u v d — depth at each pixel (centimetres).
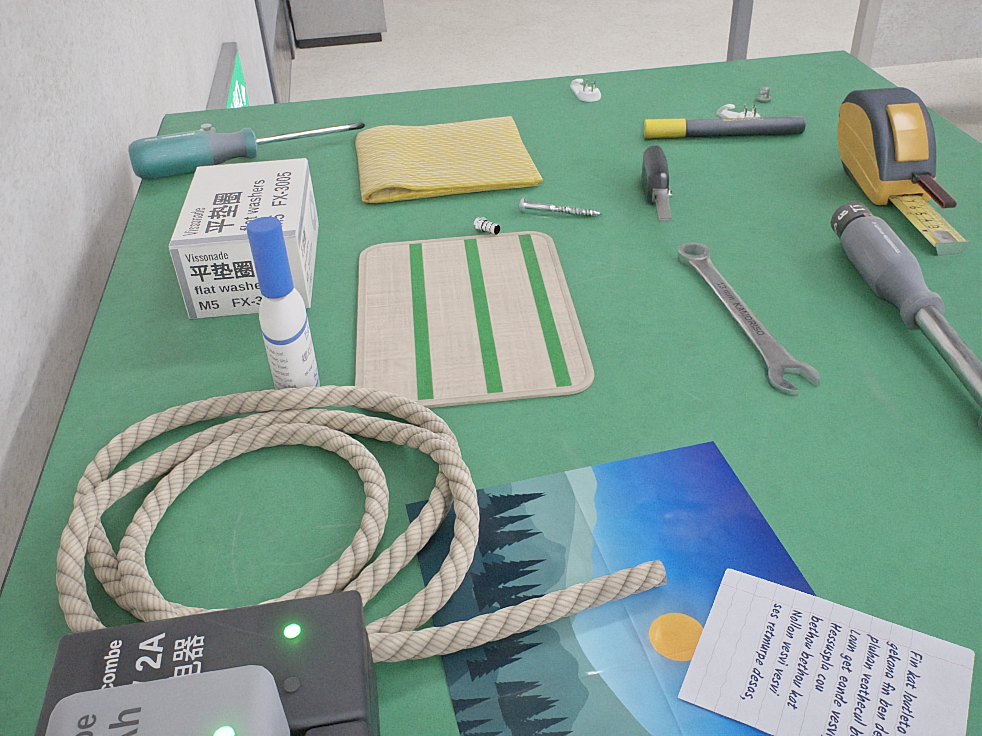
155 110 105.7
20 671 39.1
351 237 68.7
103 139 83.5
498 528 44.6
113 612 41.4
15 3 66.0
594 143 80.9
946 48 233.9
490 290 61.6
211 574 43.0
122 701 26.0
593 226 68.8
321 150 81.8
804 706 36.3
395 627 38.9
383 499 45.1
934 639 38.7
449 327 58.3
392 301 61.0
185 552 44.1
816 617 39.7
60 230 69.3
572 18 359.9
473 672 38.2
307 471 48.4
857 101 70.8
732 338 56.6
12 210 60.7
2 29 63.0
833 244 65.4
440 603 40.3
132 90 96.3
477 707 36.9
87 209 76.4
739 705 36.5
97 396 54.2
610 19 357.1
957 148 77.4
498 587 41.7
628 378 53.8
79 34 80.4
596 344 56.6
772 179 74.0
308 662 31.9
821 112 84.7
